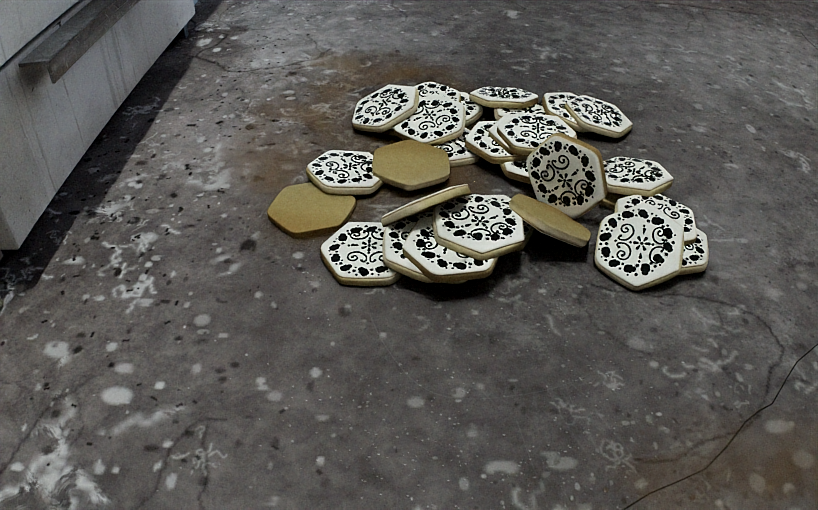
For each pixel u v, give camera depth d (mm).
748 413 449
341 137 757
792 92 882
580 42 989
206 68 919
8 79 492
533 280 568
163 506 401
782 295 547
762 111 826
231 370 493
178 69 922
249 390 479
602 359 497
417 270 542
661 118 796
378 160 681
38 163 553
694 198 664
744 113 818
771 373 477
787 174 703
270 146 745
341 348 511
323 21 1053
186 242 613
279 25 1045
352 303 549
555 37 1002
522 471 423
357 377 489
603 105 780
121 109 829
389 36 996
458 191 561
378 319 535
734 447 427
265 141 753
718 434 437
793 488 396
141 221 640
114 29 692
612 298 549
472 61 922
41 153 557
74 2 585
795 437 429
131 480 415
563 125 695
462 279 532
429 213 599
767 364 485
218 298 554
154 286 566
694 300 545
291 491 414
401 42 977
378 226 609
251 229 627
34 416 451
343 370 494
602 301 546
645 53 964
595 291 556
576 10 1109
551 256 592
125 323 530
